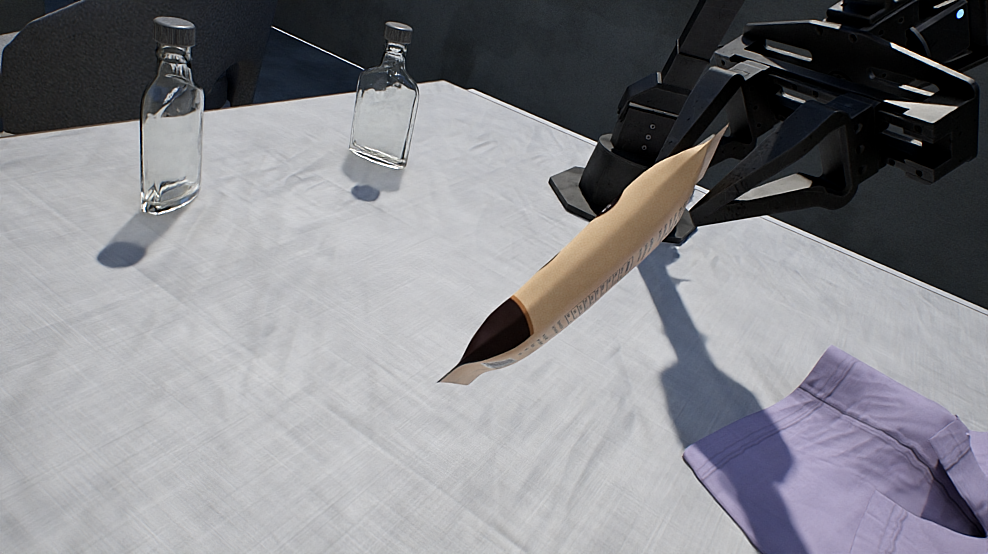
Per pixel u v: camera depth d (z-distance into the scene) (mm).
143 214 611
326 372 489
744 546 444
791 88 350
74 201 602
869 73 326
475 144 1004
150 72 1347
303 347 507
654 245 335
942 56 347
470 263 684
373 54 3883
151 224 600
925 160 297
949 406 674
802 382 598
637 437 513
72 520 345
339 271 610
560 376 556
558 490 446
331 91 3452
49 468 367
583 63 3183
